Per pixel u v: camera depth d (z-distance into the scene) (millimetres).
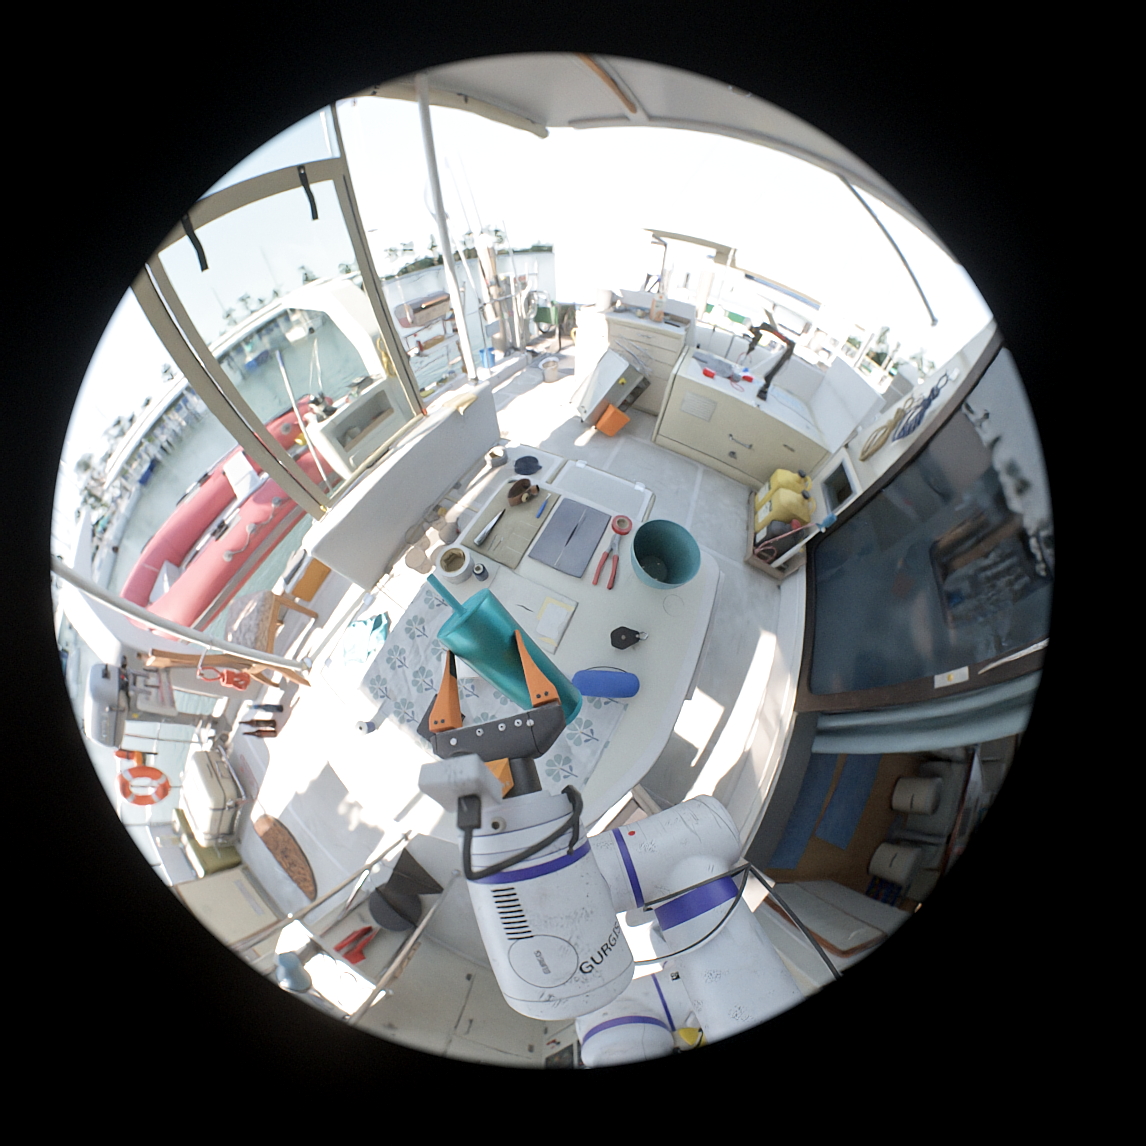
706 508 1695
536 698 212
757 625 1292
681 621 627
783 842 636
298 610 1197
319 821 743
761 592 1387
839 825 560
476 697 554
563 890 85
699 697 1139
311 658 823
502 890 83
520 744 179
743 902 77
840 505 1014
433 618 644
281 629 1307
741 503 1723
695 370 1489
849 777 711
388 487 869
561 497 821
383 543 958
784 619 1231
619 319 1577
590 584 682
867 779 648
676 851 146
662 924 89
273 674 1149
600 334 1765
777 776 722
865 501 778
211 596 860
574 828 123
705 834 152
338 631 885
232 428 324
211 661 523
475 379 1050
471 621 250
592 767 477
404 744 493
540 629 628
